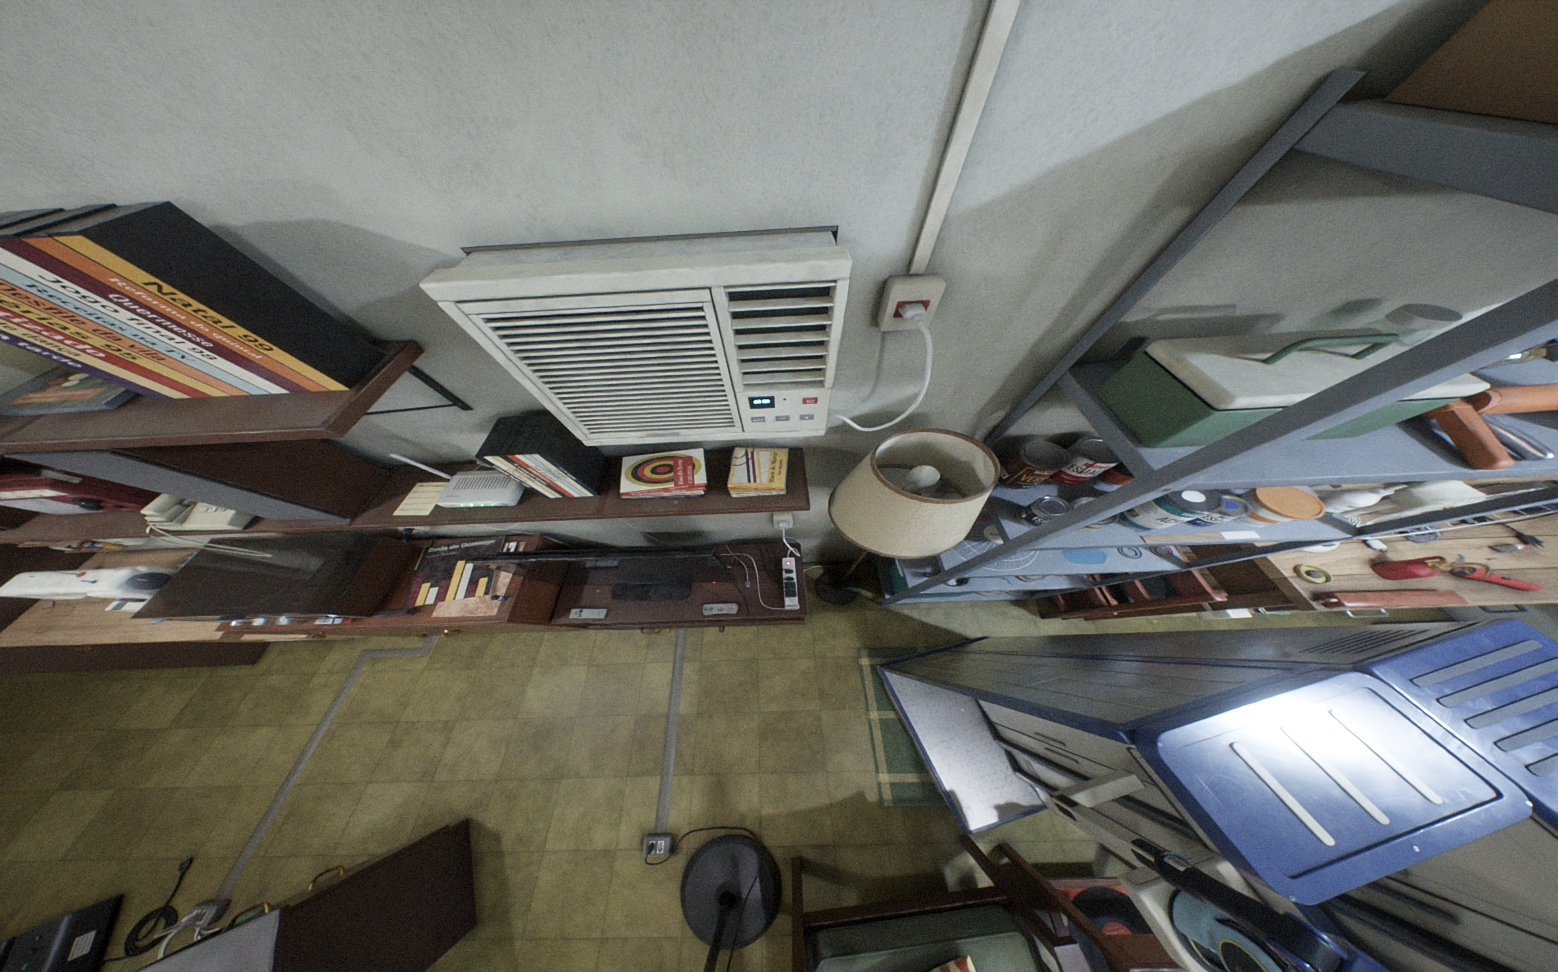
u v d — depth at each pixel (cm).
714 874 128.0
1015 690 68.8
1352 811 34.5
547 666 176.1
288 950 89.1
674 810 142.0
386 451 79.7
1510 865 37.0
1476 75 26.0
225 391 44.0
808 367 47.1
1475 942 41.4
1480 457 43.3
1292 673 44.4
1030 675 76.8
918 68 28.6
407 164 33.3
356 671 177.9
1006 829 134.8
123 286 31.4
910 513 59.6
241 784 153.1
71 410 43.8
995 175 35.4
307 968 90.1
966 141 32.4
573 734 158.7
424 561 126.5
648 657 176.5
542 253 39.6
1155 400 46.2
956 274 45.0
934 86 29.6
